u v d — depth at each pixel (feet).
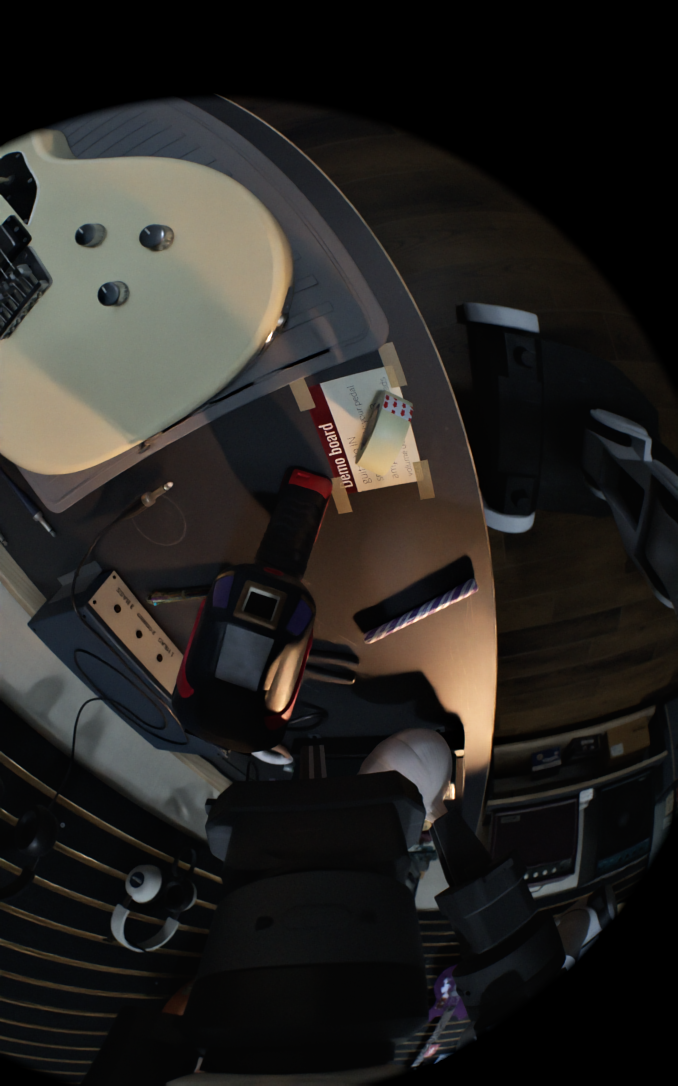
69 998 1.140
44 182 0.338
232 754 2.353
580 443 1.733
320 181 0.368
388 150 0.848
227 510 1.092
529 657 3.933
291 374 0.745
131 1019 0.200
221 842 0.582
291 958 0.233
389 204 1.411
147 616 1.520
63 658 1.659
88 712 2.031
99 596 1.340
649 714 2.951
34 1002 0.950
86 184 0.361
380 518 0.930
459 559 0.908
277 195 0.422
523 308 1.557
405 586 1.041
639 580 2.355
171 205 0.407
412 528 0.910
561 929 0.396
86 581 1.482
